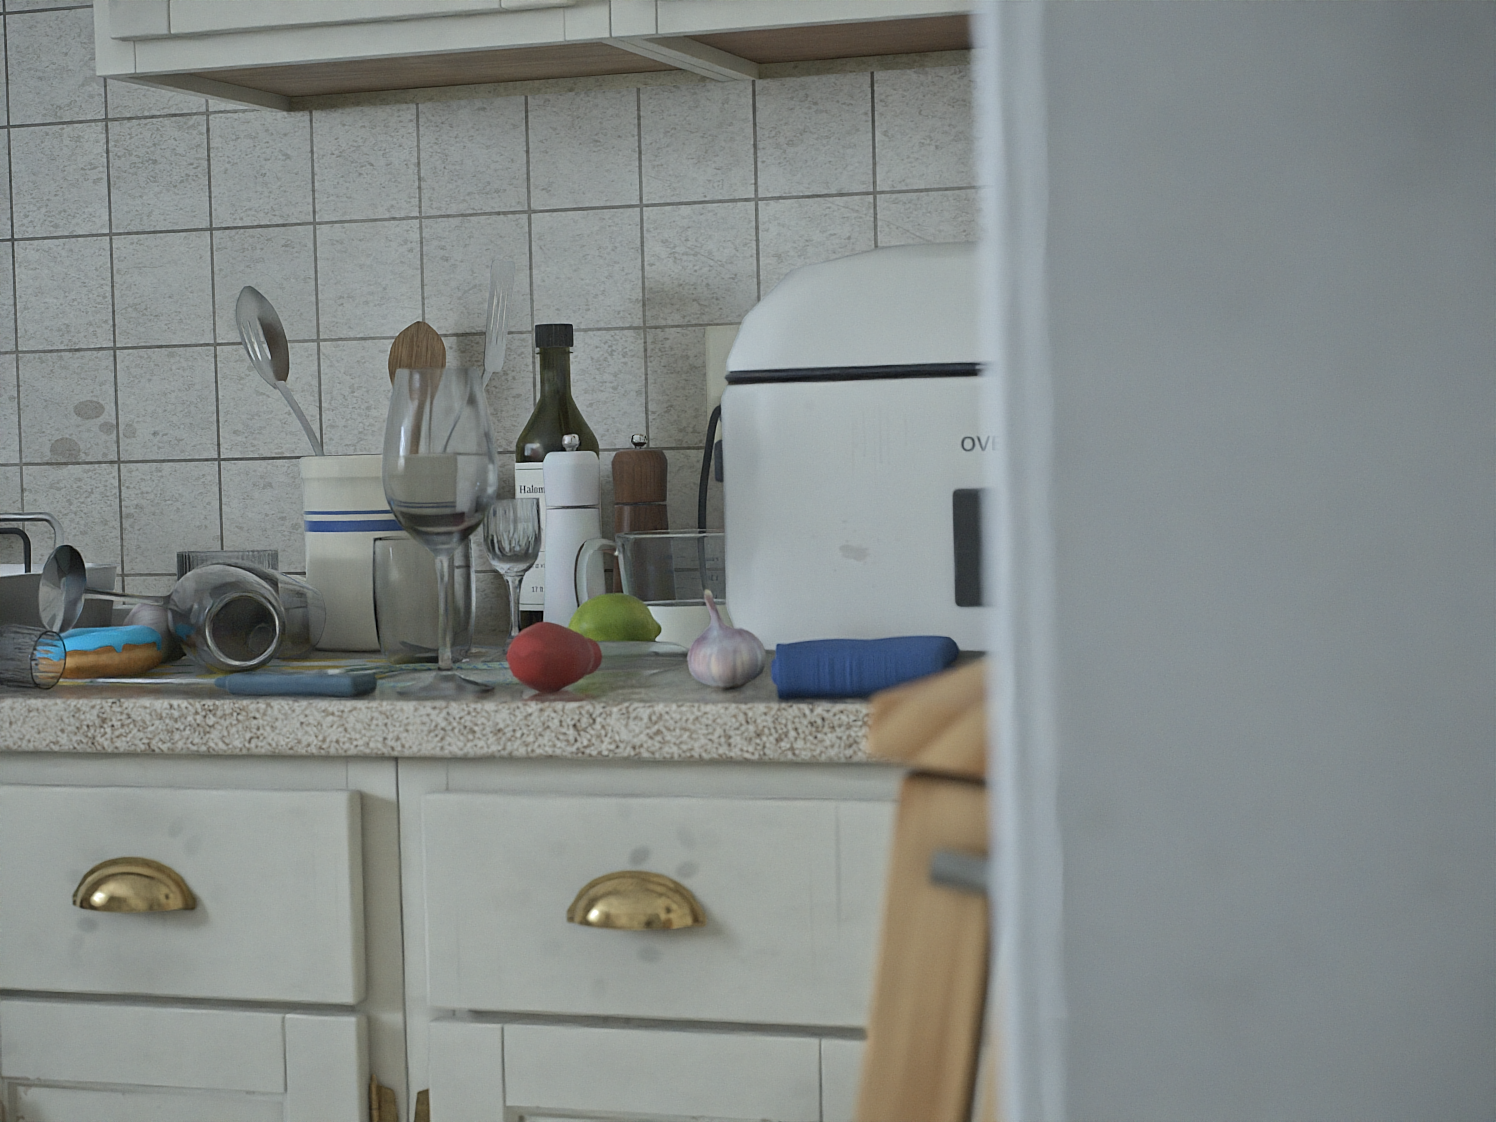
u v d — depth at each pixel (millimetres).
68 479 2731
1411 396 498
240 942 1999
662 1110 1902
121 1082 2037
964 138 2428
